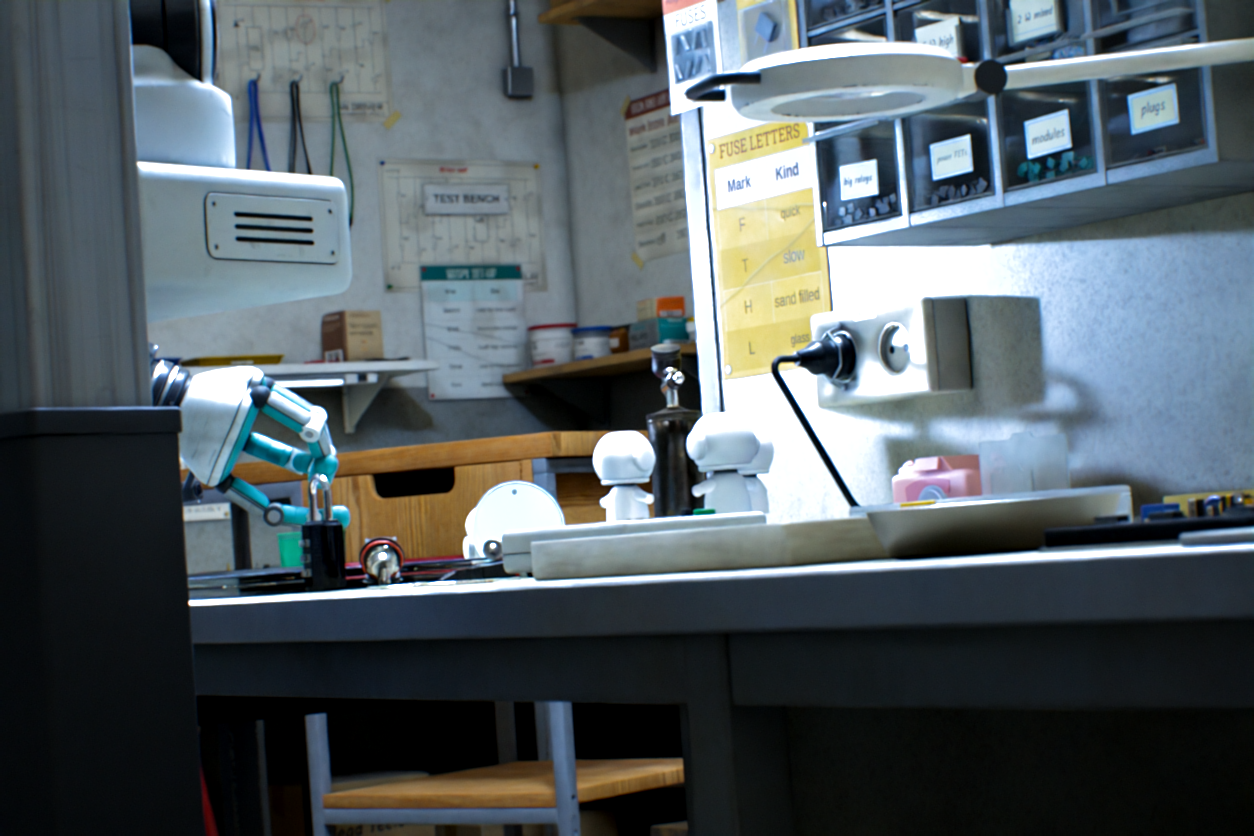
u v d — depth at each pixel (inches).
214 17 74.92
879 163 87.06
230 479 93.98
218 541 237.25
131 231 68.34
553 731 158.30
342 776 232.13
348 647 73.77
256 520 239.25
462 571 80.51
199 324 237.95
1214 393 80.70
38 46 66.51
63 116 66.94
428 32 251.89
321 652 75.13
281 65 243.92
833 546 59.81
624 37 243.90
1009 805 89.02
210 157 73.78
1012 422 88.32
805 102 68.92
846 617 53.17
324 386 243.65
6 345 66.11
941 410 91.29
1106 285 84.42
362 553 78.08
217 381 93.24
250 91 240.99
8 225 66.05
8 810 65.22
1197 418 81.32
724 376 101.60
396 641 71.47
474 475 161.29
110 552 66.13
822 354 91.68
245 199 72.50
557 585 62.11
